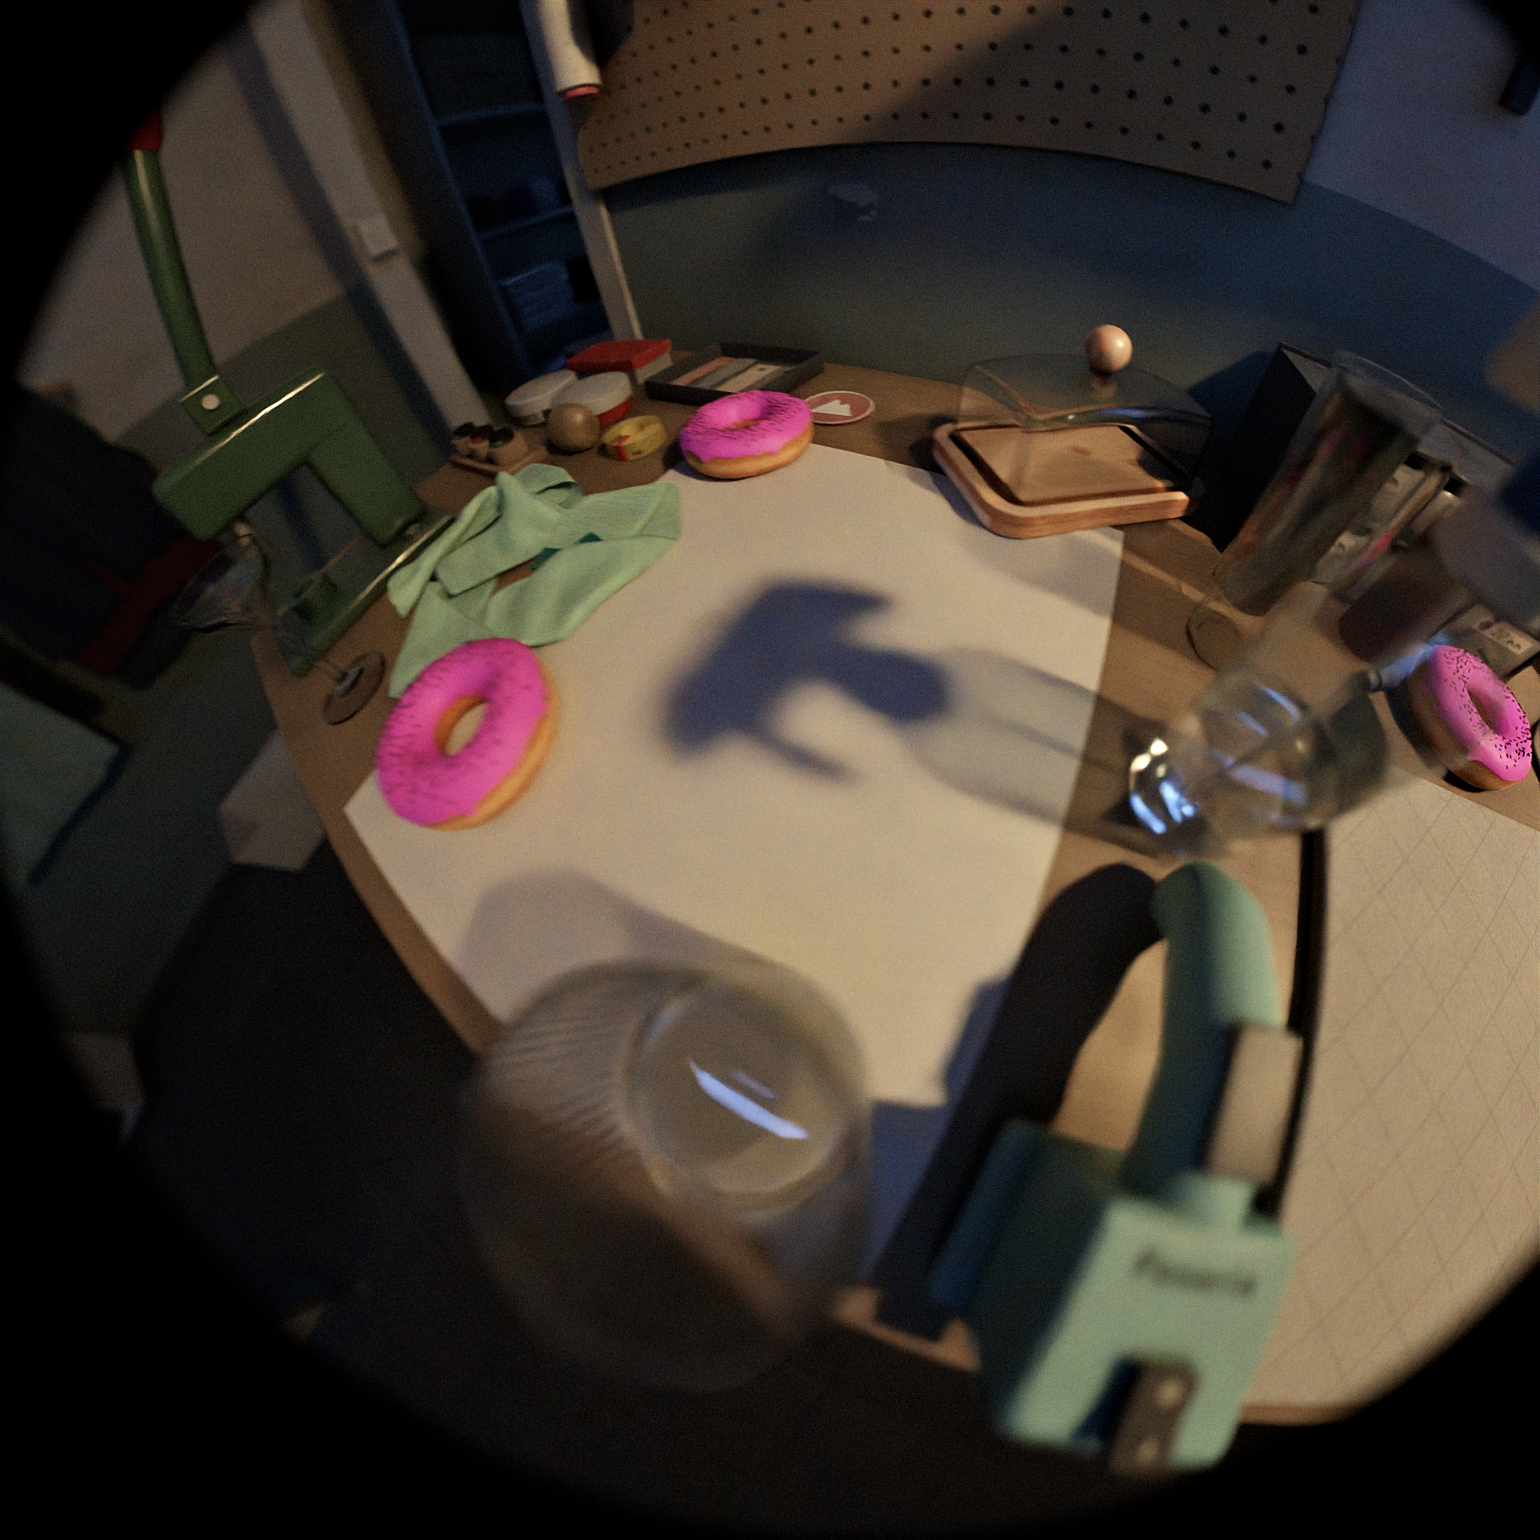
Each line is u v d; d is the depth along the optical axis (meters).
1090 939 0.152
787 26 0.196
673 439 0.372
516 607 0.243
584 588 0.247
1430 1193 0.060
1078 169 0.235
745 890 0.165
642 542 0.261
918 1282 0.083
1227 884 0.122
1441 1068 0.087
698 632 0.239
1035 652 0.228
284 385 0.172
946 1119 0.116
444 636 0.233
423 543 0.293
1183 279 0.262
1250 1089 0.069
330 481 0.224
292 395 0.176
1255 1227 0.052
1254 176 0.175
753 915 0.159
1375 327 0.205
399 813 0.149
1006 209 0.280
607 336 1.037
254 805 0.830
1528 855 0.126
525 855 0.168
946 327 0.385
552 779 0.189
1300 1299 0.053
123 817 0.464
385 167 0.608
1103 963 0.146
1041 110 0.203
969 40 0.179
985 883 0.165
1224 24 0.114
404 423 1.036
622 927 0.154
